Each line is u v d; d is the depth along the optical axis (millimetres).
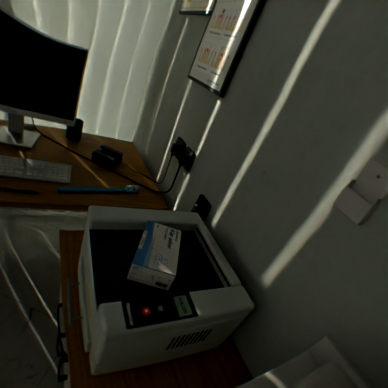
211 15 854
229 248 741
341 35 469
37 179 833
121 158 1153
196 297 513
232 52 743
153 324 428
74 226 1722
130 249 601
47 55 845
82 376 481
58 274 1369
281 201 588
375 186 405
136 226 660
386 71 404
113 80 1361
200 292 528
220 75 792
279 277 582
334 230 475
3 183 752
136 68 1370
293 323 540
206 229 740
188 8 1015
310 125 531
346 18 468
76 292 643
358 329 416
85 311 545
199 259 666
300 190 546
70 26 1113
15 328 1038
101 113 1455
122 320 413
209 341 596
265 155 638
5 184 753
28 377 929
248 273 669
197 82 916
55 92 934
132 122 1558
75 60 883
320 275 495
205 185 868
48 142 1083
